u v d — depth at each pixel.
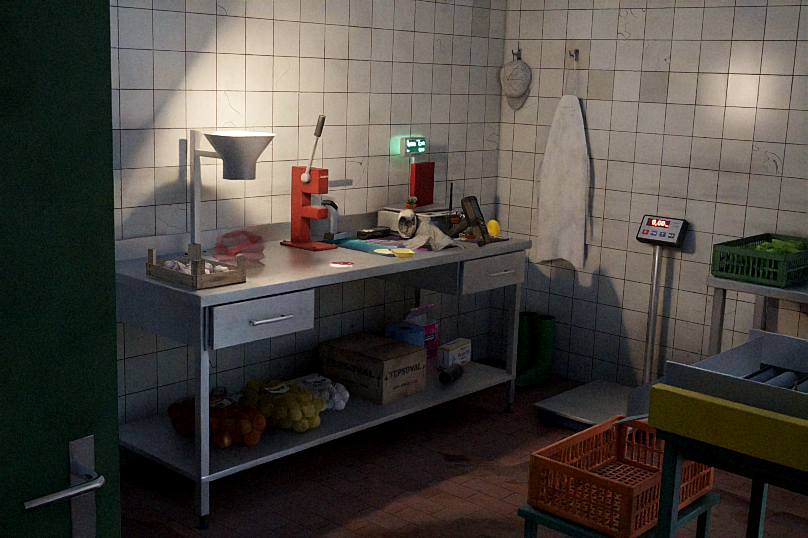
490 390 5.161
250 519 3.584
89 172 1.361
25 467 1.354
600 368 5.265
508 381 4.799
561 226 5.253
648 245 4.988
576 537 2.640
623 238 5.079
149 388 4.043
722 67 4.621
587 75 5.105
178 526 3.509
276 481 3.923
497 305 5.677
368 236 4.491
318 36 4.422
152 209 3.920
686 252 4.854
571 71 5.166
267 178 4.332
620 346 5.167
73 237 1.357
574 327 5.344
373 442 4.375
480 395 5.074
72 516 1.421
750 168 4.590
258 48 4.184
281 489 3.850
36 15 1.268
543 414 4.680
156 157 3.896
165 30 3.837
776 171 4.510
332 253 4.144
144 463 4.052
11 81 1.256
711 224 4.750
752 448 2.172
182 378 4.159
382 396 4.266
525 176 5.440
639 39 4.886
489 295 5.689
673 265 4.909
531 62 5.325
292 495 3.799
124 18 3.699
